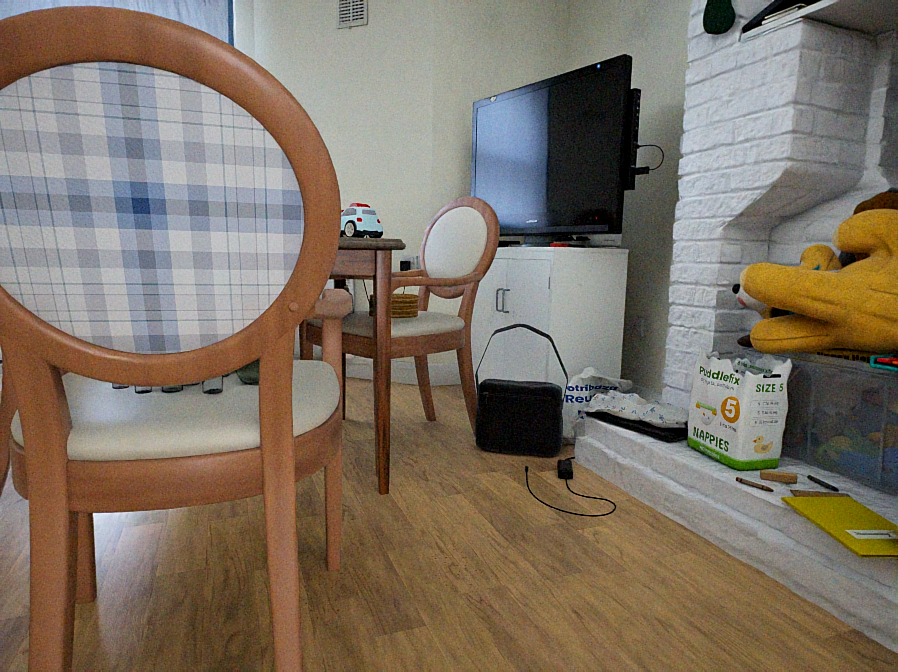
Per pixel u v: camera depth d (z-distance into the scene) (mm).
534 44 3118
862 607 1124
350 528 1504
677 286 2060
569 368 2383
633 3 2675
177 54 580
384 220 3148
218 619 1121
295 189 668
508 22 3047
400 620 1130
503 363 2723
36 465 699
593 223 2270
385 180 3116
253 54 3341
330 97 3185
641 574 1315
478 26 2990
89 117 584
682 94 2412
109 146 598
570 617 1151
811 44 1615
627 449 1812
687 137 1989
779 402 1486
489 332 2855
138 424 745
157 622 1108
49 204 604
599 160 2230
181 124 608
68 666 731
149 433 730
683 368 2056
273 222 673
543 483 1833
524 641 1076
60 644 713
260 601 1182
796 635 1111
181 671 981
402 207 3096
